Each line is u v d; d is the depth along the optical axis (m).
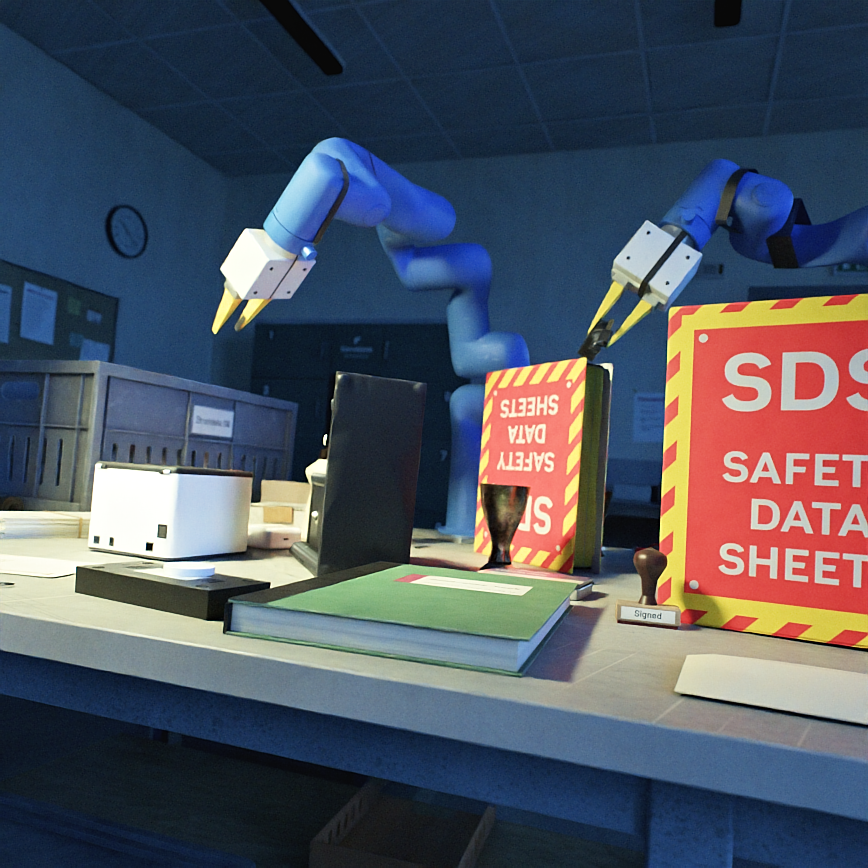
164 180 4.865
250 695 0.469
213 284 5.406
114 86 4.259
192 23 3.589
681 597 0.702
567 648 0.555
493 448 1.225
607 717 0.398
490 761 0.482
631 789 0.453
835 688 0.464
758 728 0.394
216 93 4.259
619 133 4.389
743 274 4.272
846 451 0.642
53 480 1.272
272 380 4.665
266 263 1.036
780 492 0.666
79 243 4.239
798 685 0.464
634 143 4.502
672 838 0.439
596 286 4.544
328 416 4.521
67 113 4.110
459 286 1.393
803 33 3.328
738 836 0.432
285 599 0.534
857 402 0.641
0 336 3.766
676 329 0.725
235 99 4.307
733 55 3.533
